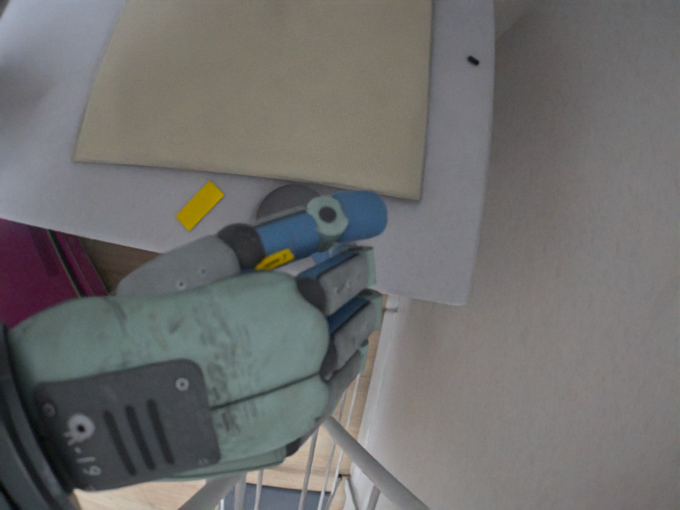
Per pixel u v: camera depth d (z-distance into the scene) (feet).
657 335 0.697
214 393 0.234
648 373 0.695
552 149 1.333
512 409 1.304
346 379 0.376
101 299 0.225
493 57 0.997
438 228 0.974
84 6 0.786
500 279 1.638
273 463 0.306
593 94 1.054
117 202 0.846
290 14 0.871
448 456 1.698
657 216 0.755
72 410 0.167
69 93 0.803
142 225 0.860
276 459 0.307
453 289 0.985
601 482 0.717
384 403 2.968
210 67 0.844
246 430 0.255
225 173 0.889
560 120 1.278
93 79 0.798
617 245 0.922
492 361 1.555
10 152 0.772
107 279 3.061
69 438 0.165
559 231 1.246
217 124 0.852
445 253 0.979
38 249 2.111
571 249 1.159
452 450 1.678
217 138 0.853
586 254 1.072
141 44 0.809
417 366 2.449
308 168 0.866
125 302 0.226
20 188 0.787
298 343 0.270
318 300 0.292
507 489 1.145
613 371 0.836
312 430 0.360
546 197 1.357
